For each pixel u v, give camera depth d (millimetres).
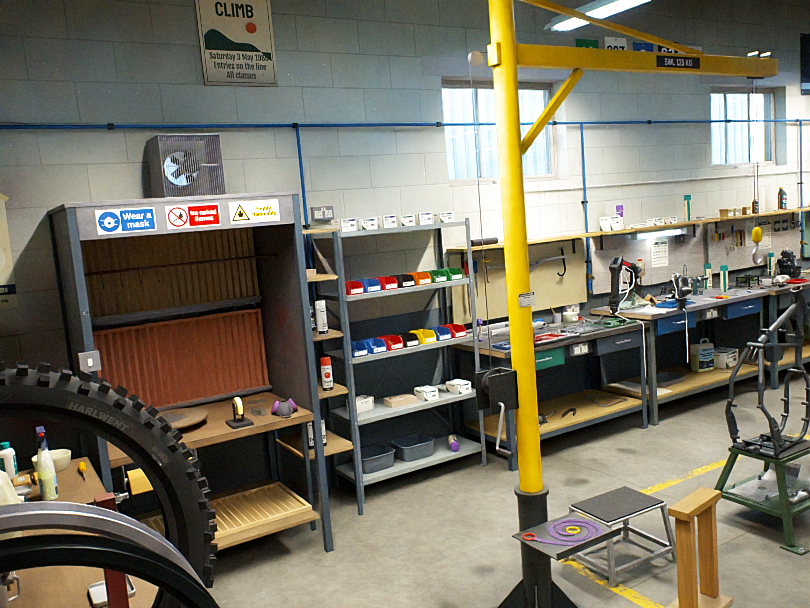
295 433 4803
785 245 7500
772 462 3770
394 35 5011
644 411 5663
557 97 2976
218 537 3846
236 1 4416
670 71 3318
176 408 4223
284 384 4295
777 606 3171
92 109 4047
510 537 4014
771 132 7521
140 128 4184
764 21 7143
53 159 3961
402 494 4749
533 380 2960
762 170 7278
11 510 964
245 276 4375
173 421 3748
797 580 3364
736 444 3934
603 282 6165
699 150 6760
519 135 2847
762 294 6306
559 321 5828
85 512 1012
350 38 4839
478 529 4145
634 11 6207
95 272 3614
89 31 4017
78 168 4028
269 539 4240
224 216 3596
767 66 3670
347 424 5002
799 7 7425
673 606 3191
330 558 3940
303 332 3886
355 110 4890
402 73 5062
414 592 3519
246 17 4454
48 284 3985
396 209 5103
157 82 4218
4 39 3811
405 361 5218
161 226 3442
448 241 5350
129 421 1215
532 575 3039
